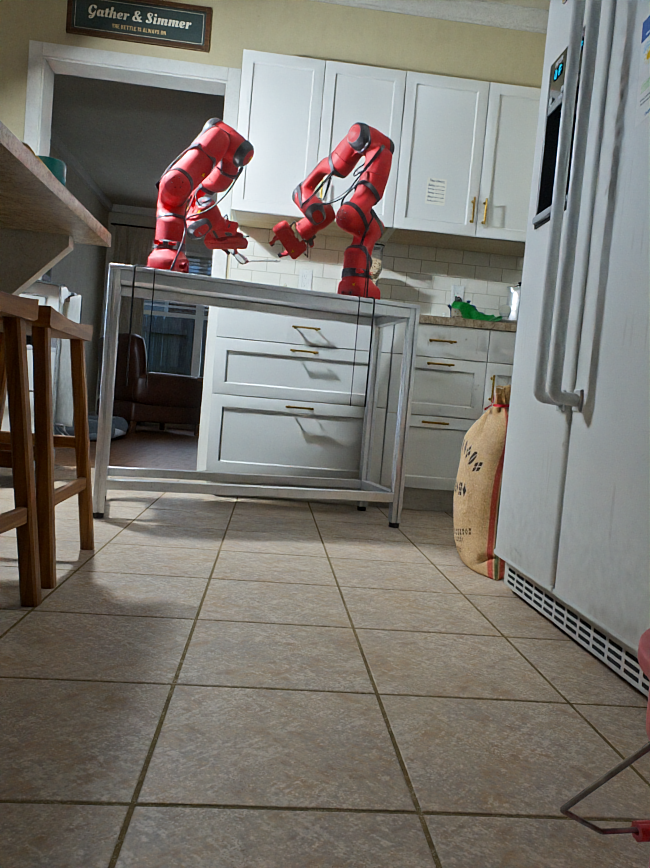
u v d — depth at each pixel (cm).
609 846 78.7
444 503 334.6
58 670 113.1
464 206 349.6
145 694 106.9
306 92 339.8
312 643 135.8
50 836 72.0
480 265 383.5
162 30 361.7
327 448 319.2
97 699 103.9
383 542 244.4
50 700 102.3
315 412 317.1
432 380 321.8
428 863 72.8
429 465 323.8
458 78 345.1
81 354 190.1
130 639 129.6
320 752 93.8
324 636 140.4
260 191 340.2
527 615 168.5
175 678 114.0
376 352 311.0
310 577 186.7
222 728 98.1
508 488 183.3
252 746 93.8
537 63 381.2
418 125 345.3
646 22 131.0
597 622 130.2
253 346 312.9
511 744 101.0
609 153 141.5
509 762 95.6
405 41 374.1
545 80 181.4
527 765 95.3
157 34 361.6
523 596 176.2
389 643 139.6
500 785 89.5
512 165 350.7
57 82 517.1
